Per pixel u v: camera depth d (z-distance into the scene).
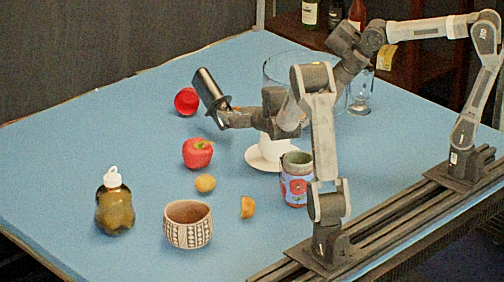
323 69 2.480
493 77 2.685
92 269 2.556
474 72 4.764
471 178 2.813
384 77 4.615
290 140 3.095
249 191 2.862
